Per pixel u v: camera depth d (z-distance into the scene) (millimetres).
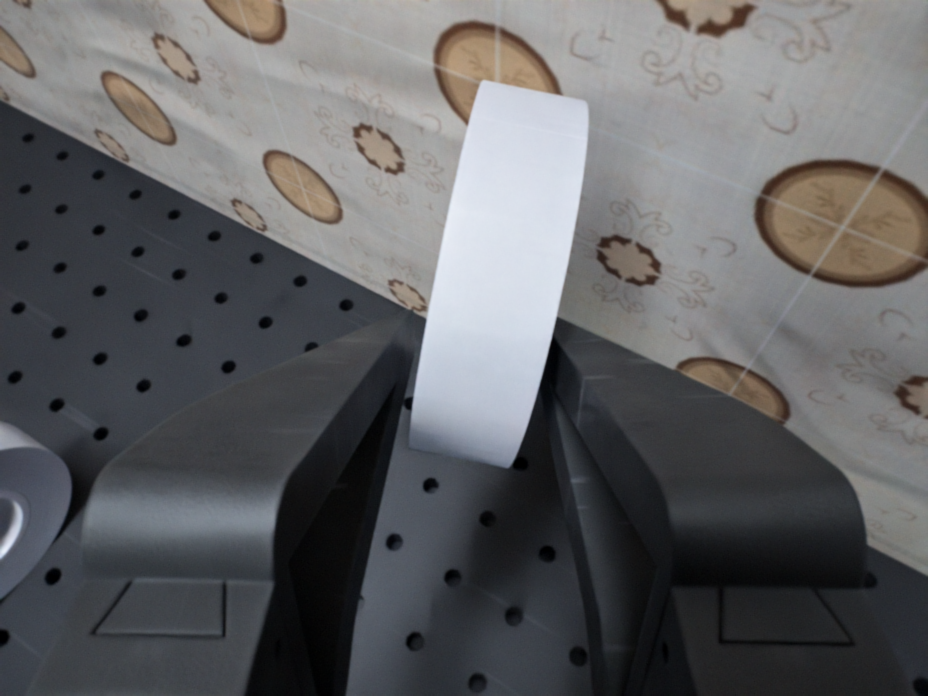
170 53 256
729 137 156
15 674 254
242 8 213
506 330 110
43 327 322
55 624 261
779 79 139
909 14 118
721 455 79
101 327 321
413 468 285
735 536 71
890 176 143
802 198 159
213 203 345
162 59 262
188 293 328
